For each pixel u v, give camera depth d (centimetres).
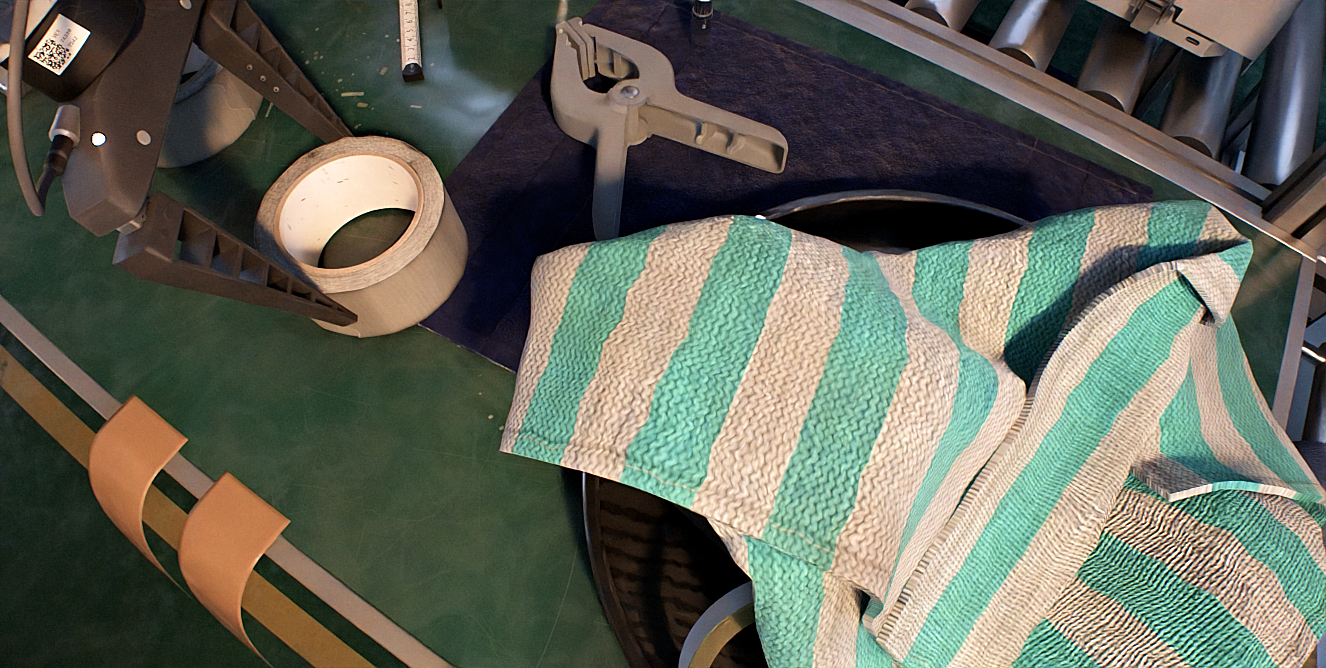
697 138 46.7
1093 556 29.2
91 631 102.4
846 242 43.7
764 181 47.2
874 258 32.4
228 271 31.7
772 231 27.9
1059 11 58.9
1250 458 30.7
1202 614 26.1
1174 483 28.7
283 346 41.3
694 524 36.2
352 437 39.1
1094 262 32.2
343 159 41.1
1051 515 29.5
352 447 38.8
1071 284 32.3
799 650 24.4
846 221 43.5
